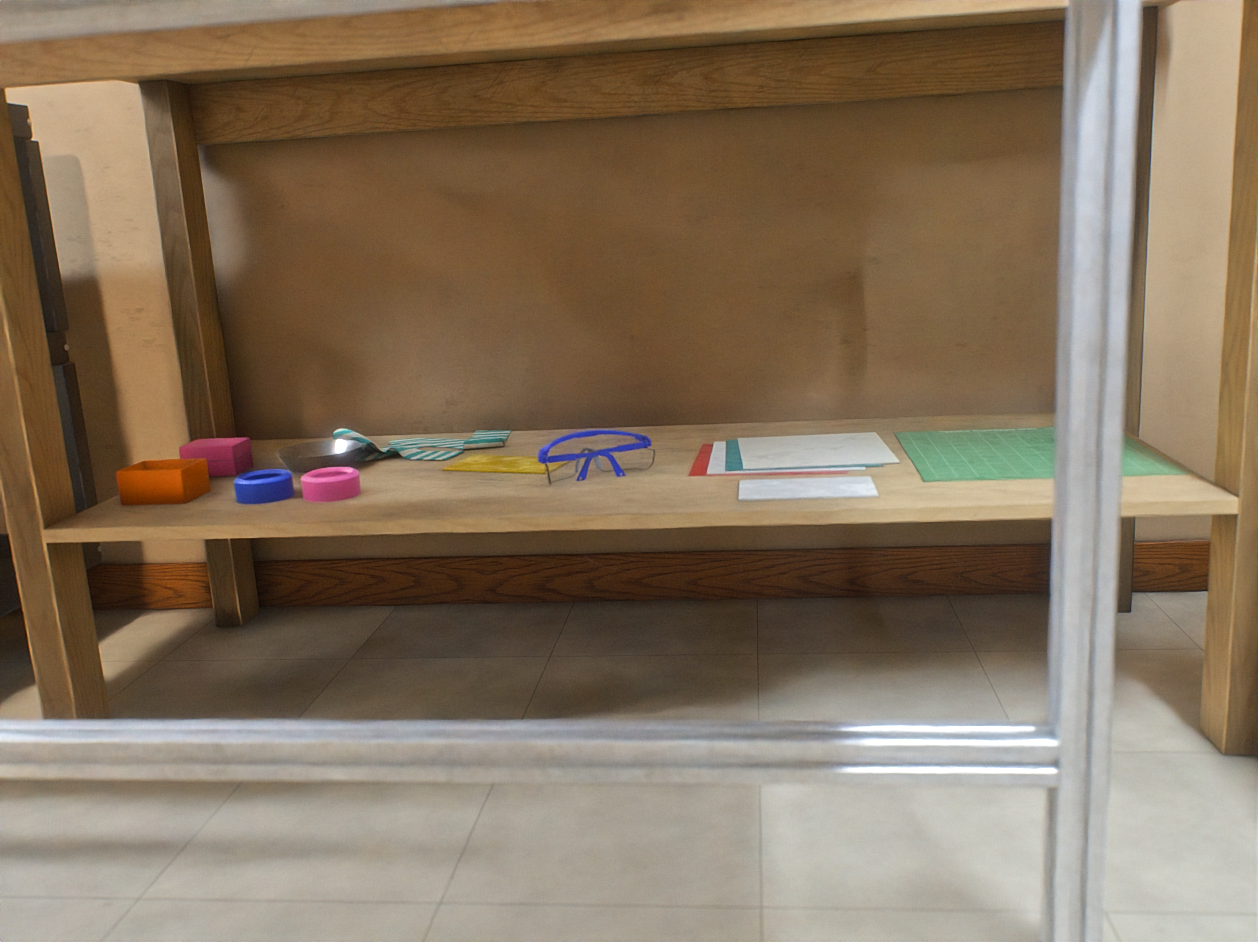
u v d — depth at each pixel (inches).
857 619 68.87
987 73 64.15
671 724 36.77
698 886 42.67
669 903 41.72
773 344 70.01
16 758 39.01
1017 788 48.36
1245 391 46.60
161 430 75.56
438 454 65.34
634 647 66.45
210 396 70.51
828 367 69.97
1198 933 38.39
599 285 70.33
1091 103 30.06
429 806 49.65
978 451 58.56
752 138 67.41
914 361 69.34
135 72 47.67
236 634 72.38
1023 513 48.60
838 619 69.05
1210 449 68.65
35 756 38.90
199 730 38.59
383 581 75.89
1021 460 56.08
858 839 45.19
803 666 62.35
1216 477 49.83
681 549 73.60
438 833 47.41
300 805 50.37
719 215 68.61
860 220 67.81
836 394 70.29
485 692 61.31
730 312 69.85
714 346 70.42
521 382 72.23
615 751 35.93
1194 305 66.89
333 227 71.27
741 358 70.41
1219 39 63.58
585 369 71.61
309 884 44.24
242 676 65.45
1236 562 48.12
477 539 74.93
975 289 68.00
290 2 31.90
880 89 64.94
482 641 68.76
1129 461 54.64
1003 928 39.23
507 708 59.14
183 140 68.08
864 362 69.67
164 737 37.94
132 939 41.40
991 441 60.73
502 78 67.01
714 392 71.07
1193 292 66.74
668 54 65.73
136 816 50.22
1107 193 30.83
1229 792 47.09
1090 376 31.69
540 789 50.57
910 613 69.36
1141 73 60.79
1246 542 47.88
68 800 52.02
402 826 48.12
